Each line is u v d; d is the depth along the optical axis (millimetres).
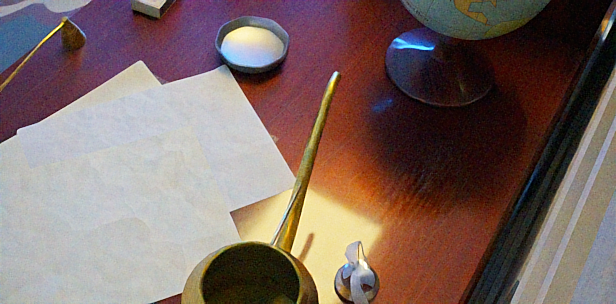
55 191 860
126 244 824
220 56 1006
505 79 1038
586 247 468
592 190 500
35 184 864
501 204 904
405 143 951
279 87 993
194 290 667
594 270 412
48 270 798
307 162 768
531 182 1847
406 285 825
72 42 997
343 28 1075
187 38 1036
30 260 803
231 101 969
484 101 1008
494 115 994
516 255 1255
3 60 1967
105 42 1018
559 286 451
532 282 462
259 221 861
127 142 912
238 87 985
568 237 477
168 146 913
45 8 2101
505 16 827
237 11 1078
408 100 998
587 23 1200
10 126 916
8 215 835
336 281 813
